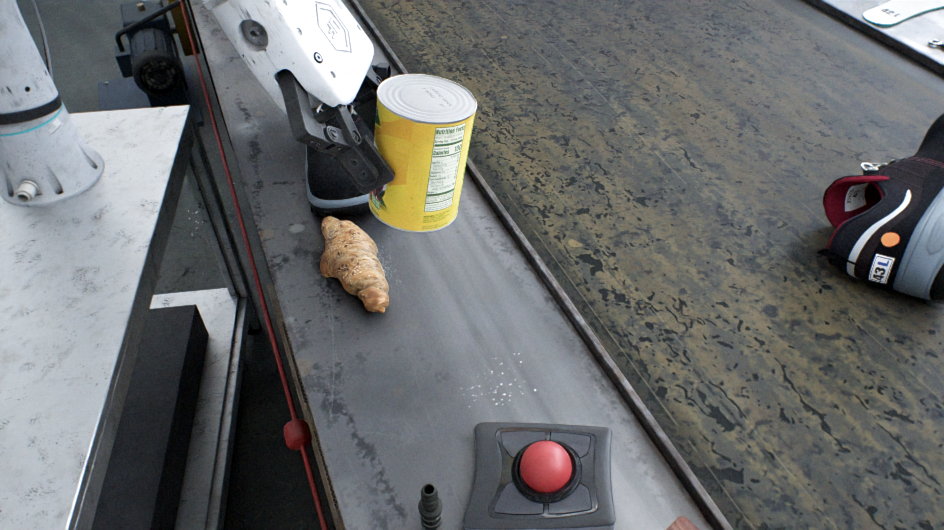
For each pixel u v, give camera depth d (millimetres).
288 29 441
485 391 671
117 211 1061
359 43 514
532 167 934
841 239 749
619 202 879
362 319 738
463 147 520
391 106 496
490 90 1080
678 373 685
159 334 1373
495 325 731
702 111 1033
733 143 972
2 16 923
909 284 718
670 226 845
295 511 1367
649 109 1038
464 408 657
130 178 1121
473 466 613
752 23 1244
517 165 937
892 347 707
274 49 447
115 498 1123
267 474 1425
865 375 682
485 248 818
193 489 1242
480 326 731
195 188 1369
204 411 1361
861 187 822
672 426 641
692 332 723
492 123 1012
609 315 741
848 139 978
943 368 688
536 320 736
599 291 766
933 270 697
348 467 613
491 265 797
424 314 743
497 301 756
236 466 1439
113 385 839
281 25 439
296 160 948
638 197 886
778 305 750
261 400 1557
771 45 1183
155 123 1238
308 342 716
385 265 798
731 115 1024
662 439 618
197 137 1316
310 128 455
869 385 674
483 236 833
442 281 779
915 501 587
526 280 779
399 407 658
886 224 726
